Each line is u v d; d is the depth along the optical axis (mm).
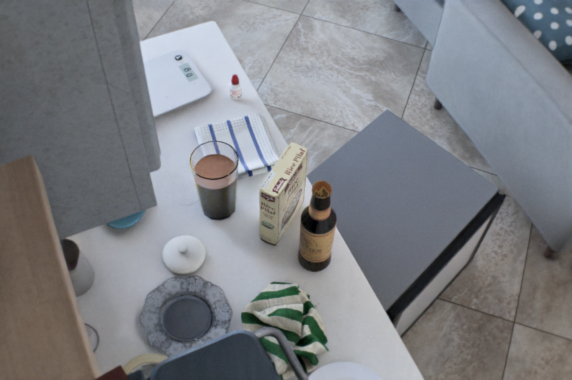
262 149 1324
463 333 2086
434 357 2035
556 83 1934
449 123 2626
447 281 2062
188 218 1233
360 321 1121
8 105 488
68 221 636
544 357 2038
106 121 553
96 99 528
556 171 1974
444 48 2350
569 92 1910
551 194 2035
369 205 1853
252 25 2934
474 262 2247
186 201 1255
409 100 2692
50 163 561
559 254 2275
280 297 1120
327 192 996
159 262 1175
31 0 425
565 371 2008
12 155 531
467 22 2156
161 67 1444
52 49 467
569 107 1880
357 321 1121
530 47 2027
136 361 1036
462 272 2222
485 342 2068
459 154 2532
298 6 3028
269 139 1333
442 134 2589
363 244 1776
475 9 2135
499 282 2202
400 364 1076
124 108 551
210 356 768
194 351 771
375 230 1804
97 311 1111
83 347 408
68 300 427
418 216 1836
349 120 2612
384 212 1840
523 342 2070
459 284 2194
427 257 1759
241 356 770
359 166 1933
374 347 1093
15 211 467
